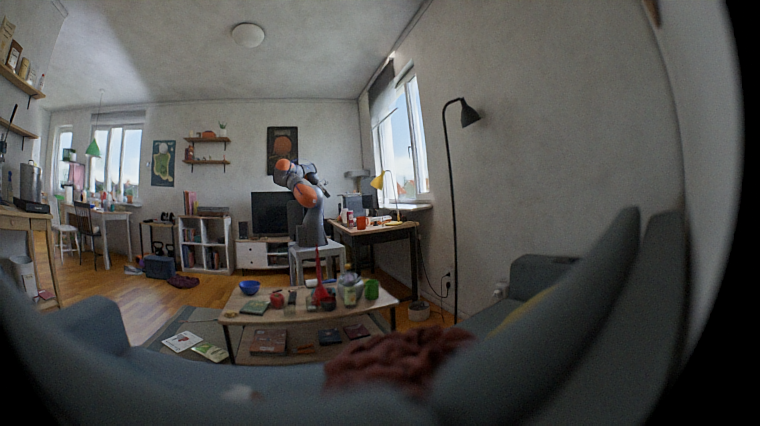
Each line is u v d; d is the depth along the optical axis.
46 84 1.497
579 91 0.736
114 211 2.166
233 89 3.340
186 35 1.991
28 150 0.568
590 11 0.605
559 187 0.850
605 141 0.607
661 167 0.314
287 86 3.482
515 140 1.152
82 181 2.453
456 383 0.149
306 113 3.933
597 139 0.649
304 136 3.845
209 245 2.783
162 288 1.850
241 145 3.553
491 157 1.342
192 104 3.453
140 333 0.923
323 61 2.922
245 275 2.867
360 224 1.895
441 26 1.806
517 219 1.104
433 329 0.644
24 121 0.513
